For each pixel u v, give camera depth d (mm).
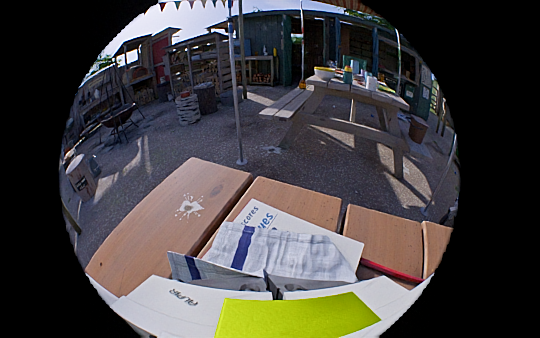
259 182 276
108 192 1328
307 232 188
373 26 2105
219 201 248
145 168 1606
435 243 147
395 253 161
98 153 2028
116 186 1397
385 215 209
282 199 247
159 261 172
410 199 1133
